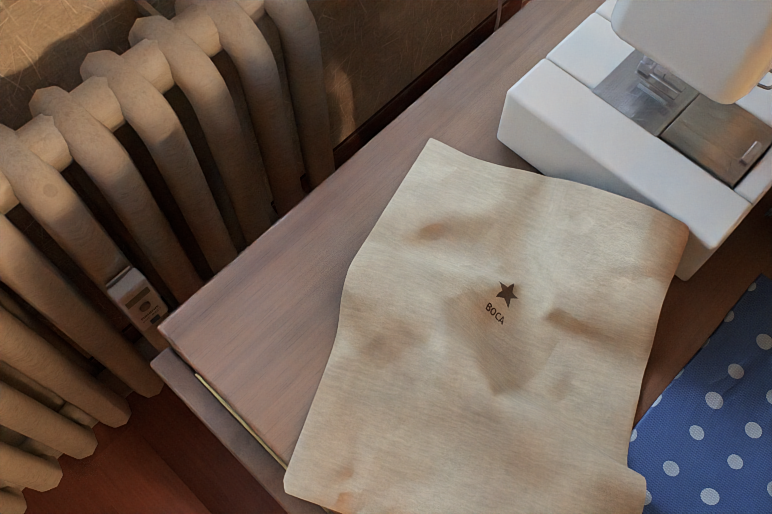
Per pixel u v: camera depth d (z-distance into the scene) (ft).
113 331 2.917
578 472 1.507
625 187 1.685
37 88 2.586
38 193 2.172
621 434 1.653
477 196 1.865
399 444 1.642
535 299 1.781
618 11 1.465
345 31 3.828
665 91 1.716
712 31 1.330
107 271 2.564
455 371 1.601
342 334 1.735
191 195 2.655
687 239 1.618
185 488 3.947
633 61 1.796
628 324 1.656
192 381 1.776
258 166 3.533
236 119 2.566
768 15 1.230
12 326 2.392
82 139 2.218
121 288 2.598
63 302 2.486
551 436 1.532
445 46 4.847
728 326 1.759
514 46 2.109
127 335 4.128
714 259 1.835
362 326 1.710
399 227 1.850
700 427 1.659
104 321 2.832
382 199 1.904
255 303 1.787
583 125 1.724
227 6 2.397
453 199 1.860
